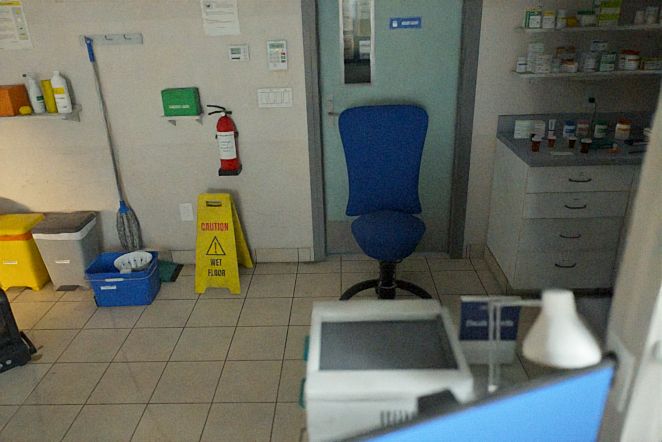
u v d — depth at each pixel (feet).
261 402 7.682
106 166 10.970
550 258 9.405
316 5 9.798
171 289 10.826
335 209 11.595
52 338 9.351
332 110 10.670
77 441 7.099
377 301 4.581
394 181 9.248
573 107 10.261
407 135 9.037
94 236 11.023
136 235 11.294
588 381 2.600
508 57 9.902
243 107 10.399
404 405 3.577
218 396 7.821
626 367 3.047
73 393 7.990
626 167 8.679
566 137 9.770
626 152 8.793
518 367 4.701
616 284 9.596
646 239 2.860
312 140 10.606
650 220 2.819
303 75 10.119
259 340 9.085
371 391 3.539
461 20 9.937
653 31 9.659
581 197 8.913
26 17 9.791
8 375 8.439
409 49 10.173
